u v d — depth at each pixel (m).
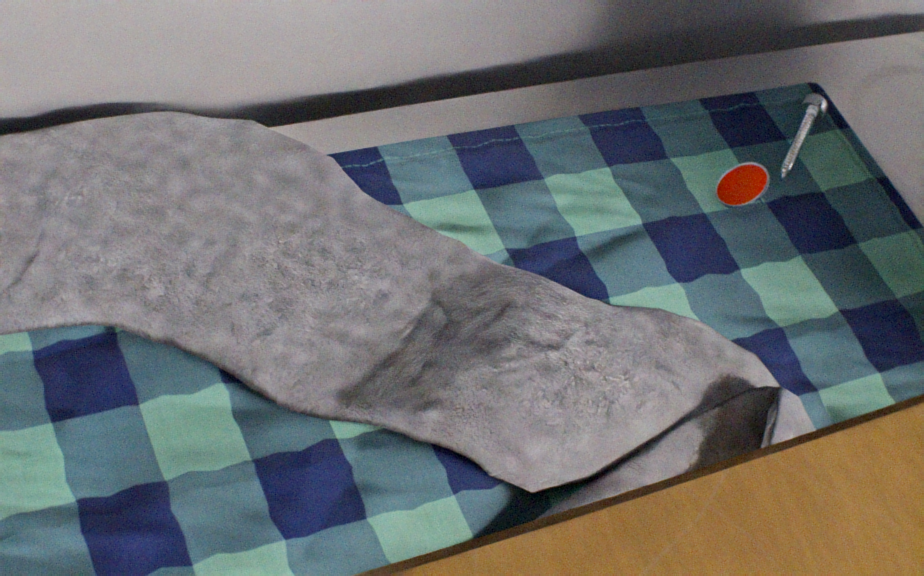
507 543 0.112
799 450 0.123
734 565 0.115
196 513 0.386
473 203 0.477
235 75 0.502
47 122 0.482
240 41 0.490
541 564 0.112
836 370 0.462
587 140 0.506
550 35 0.552
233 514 0.389
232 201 0.448
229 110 0.515
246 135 0.468
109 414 0.401
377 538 0.392
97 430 0.397
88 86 0.477
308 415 0.408
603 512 0.116
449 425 0.394
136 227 0.435
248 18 0.483
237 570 0.378
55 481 0.384
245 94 0.512
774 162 0.519
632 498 0.117
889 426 0.127
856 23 0.625
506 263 0.463
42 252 0.422
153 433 0.399
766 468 0.121
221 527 0.385
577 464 0.401
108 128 0.461
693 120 0.525
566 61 0.568
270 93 0.517
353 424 0.414
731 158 0.516
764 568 0.115
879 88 0.561
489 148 0.495
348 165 0.477
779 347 0.462
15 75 0.460
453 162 0.487
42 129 0.456
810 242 0.497
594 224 0.481
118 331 0.418
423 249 0.450
